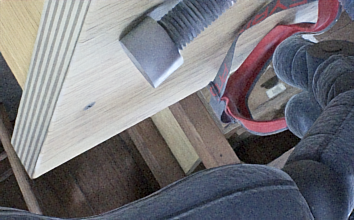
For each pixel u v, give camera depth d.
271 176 0.143
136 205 0.137
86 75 0.389
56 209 2.934
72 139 0.474
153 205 0.136
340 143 0.158
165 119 2.951
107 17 0.341
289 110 0.237
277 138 3.426
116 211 0.137
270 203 0.138
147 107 0.521
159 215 0.133
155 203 0.136
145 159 3.041
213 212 0.134
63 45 0.362
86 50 0.359
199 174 0.142
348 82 0.186
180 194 0.137
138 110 0.513
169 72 0.365
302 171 0.150
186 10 0.364
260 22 0.471
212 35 0.470
